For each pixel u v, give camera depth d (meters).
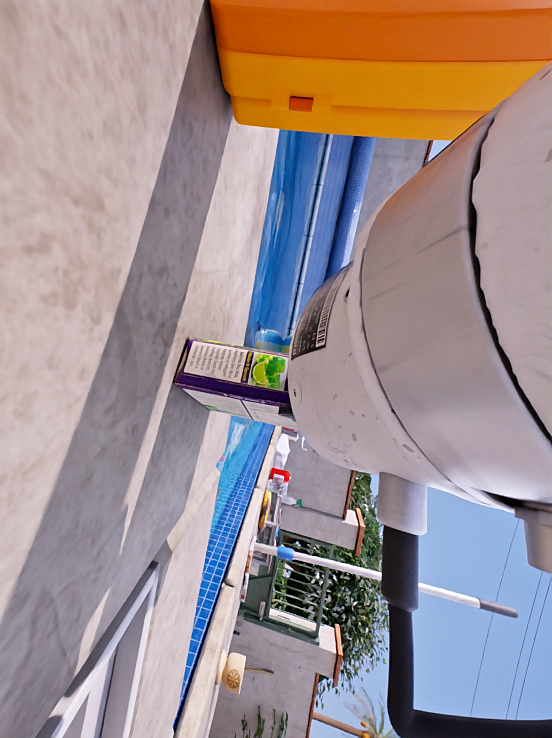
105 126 0.087
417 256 0.050
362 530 3.784
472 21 0.118
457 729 0.069
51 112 0.072
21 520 0.085
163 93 0.111
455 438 0.051
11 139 0.065
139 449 0.139
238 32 0.132
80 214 0.083
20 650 0.097
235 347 0.163
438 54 0.126
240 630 4.138
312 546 3.954
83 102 0.080
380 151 3.496
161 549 0.218
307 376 0.097
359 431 0.080
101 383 0.104
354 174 3.096
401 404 0.056
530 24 0.116
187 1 0.117
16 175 0.067
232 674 0.752
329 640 4.107
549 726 0.068
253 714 4.250
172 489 0.193
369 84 0.138
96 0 0.080
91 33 0.080
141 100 0.100
